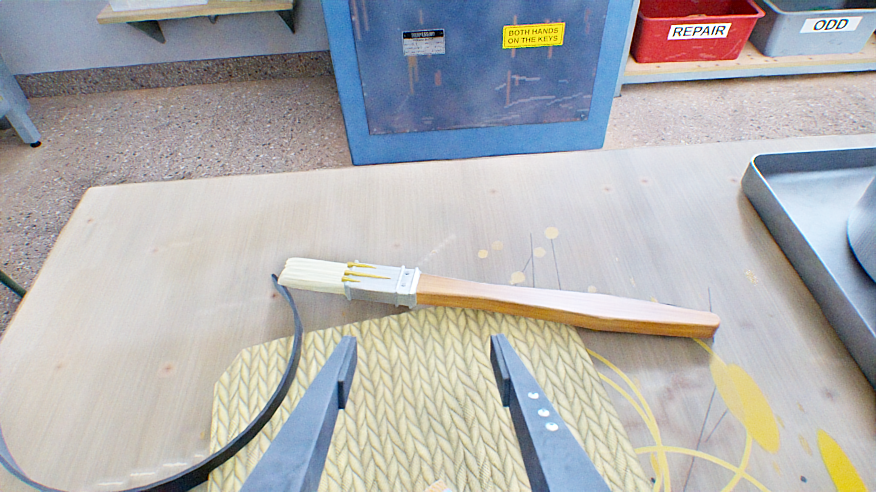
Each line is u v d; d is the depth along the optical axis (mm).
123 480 206
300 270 254
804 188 303
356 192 317
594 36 1439
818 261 244
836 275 259
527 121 1622
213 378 235
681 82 1991
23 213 1621
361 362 233
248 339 249
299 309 260
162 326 255
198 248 290
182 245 292
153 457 212
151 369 239
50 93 2080
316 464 125
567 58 1480
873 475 196
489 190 314
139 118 1957
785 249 267
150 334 252
